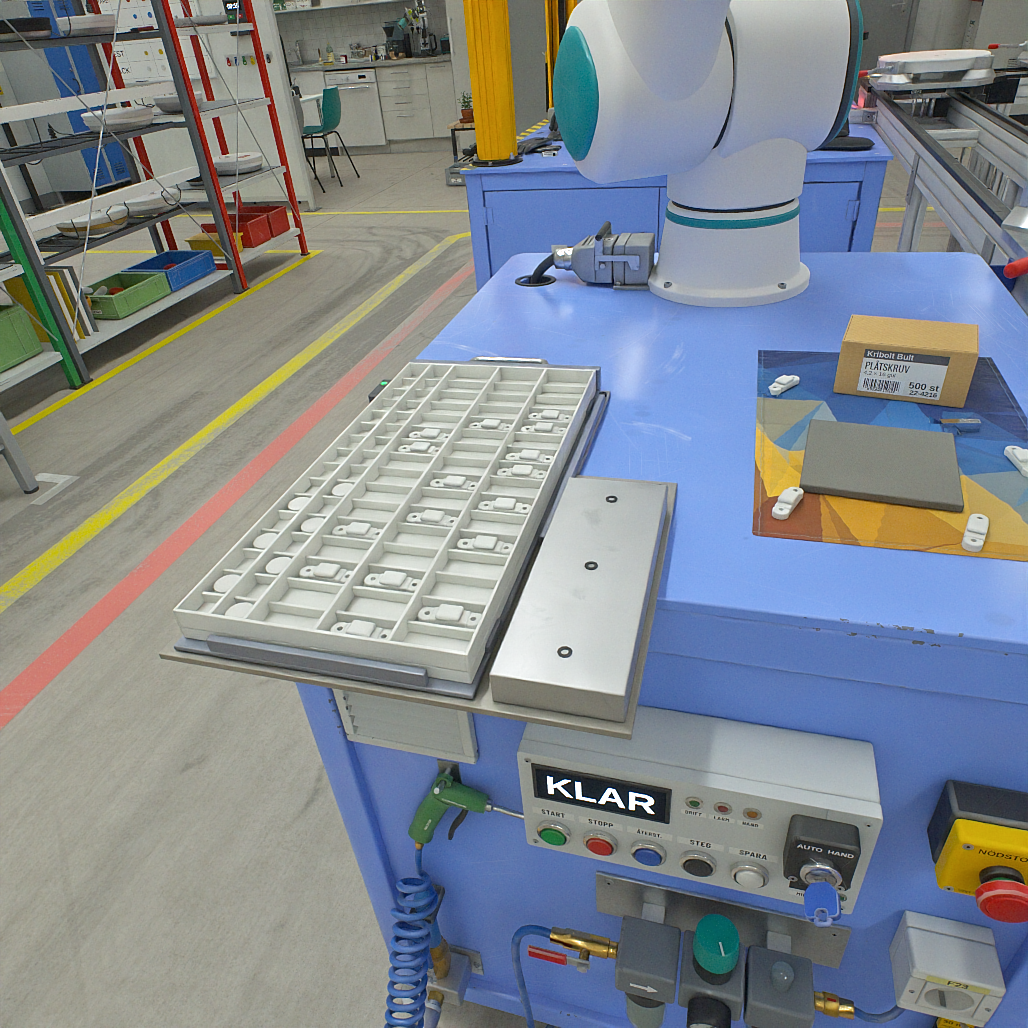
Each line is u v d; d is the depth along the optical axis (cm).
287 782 152.2
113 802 151.5
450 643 50.3
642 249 112.0
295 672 51.4
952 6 692.3
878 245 422.7
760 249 103.4
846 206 235.3
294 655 50.6
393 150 854.6
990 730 56.1
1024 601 52.6
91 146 345.0
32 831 147.3
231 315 408.0
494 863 86.8
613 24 86.6
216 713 169.2
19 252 303.7
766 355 90.7
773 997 72.4
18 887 137.7
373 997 117.5
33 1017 119.0
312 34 856.1
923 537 59.3
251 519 235.5
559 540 57.5
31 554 228.7
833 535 60.4
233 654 52.5
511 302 114.7
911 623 51.7
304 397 310.1
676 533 62.4
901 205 491.1
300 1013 116.4
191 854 140.5
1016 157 191.4
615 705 44.9
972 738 57.0
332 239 534.8
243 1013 117.0
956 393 75.4
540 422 73.7
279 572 57.0
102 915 132.0
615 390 86.1
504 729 72.2
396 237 525.2
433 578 55.3
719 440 74.7
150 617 199.2
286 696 171.9
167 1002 119.2
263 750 159.5
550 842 66.5
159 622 197.2
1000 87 293.7
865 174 229.1
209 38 568.4
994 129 211.1
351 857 137.5
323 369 333.8
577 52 90.0
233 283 437.4
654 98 88.1
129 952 126.3
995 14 651.1
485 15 239.2
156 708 171.9
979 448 69.6
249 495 247.8
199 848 141.4
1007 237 112.6
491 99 252.6
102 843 143.9
